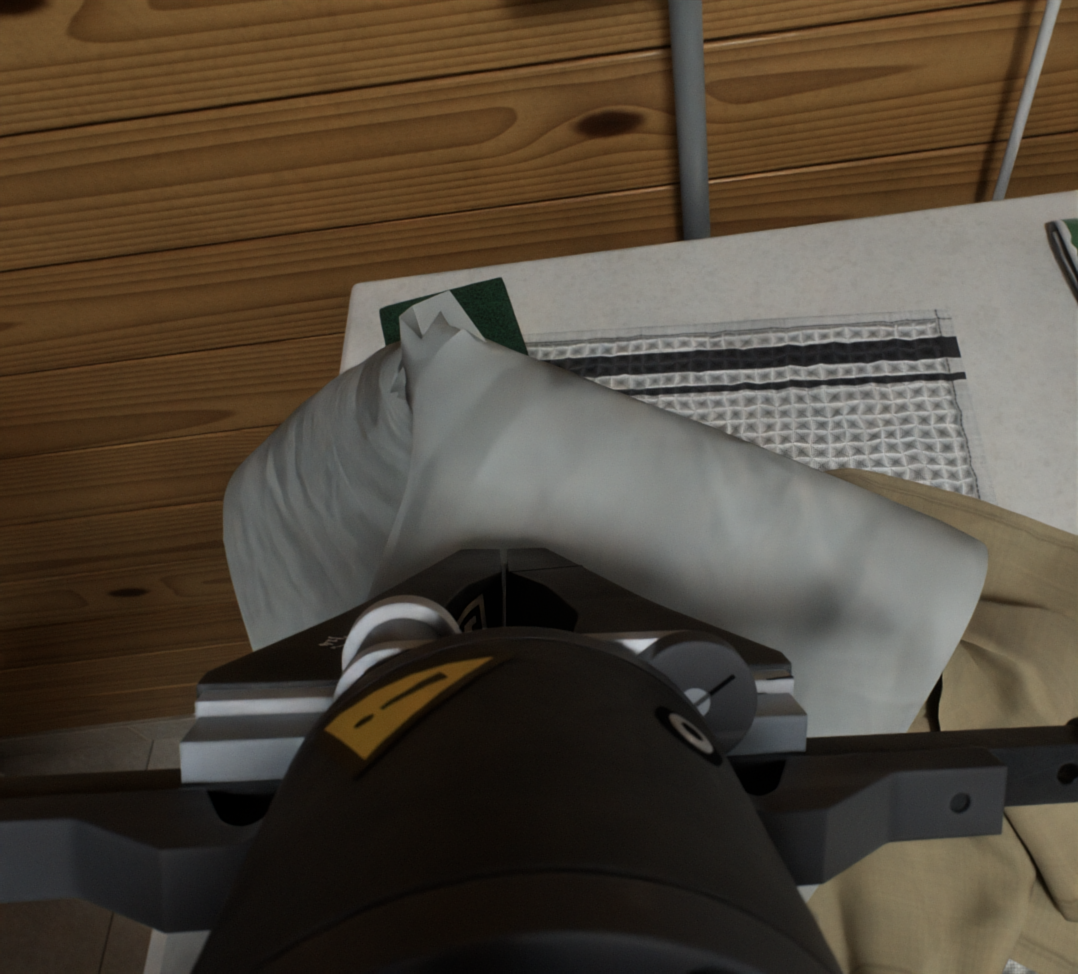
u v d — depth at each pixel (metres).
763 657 0.140
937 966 0.318
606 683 0.093
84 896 0.106
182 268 0.630
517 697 0.085
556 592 0.173
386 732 0.082
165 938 0.928
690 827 0.069
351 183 0.585
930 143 0.597
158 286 0.641
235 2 0.488
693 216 0.579
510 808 0.065
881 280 0.520
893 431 0.455
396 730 0.081
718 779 0.085
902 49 0.541
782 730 0.126
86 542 0.892
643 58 0.533
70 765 1.301
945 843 0.337
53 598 0.973
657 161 0.591
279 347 0.699
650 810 0.068
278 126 0.549
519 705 0.083
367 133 0.558
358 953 0.052
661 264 0.545
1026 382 0.468
